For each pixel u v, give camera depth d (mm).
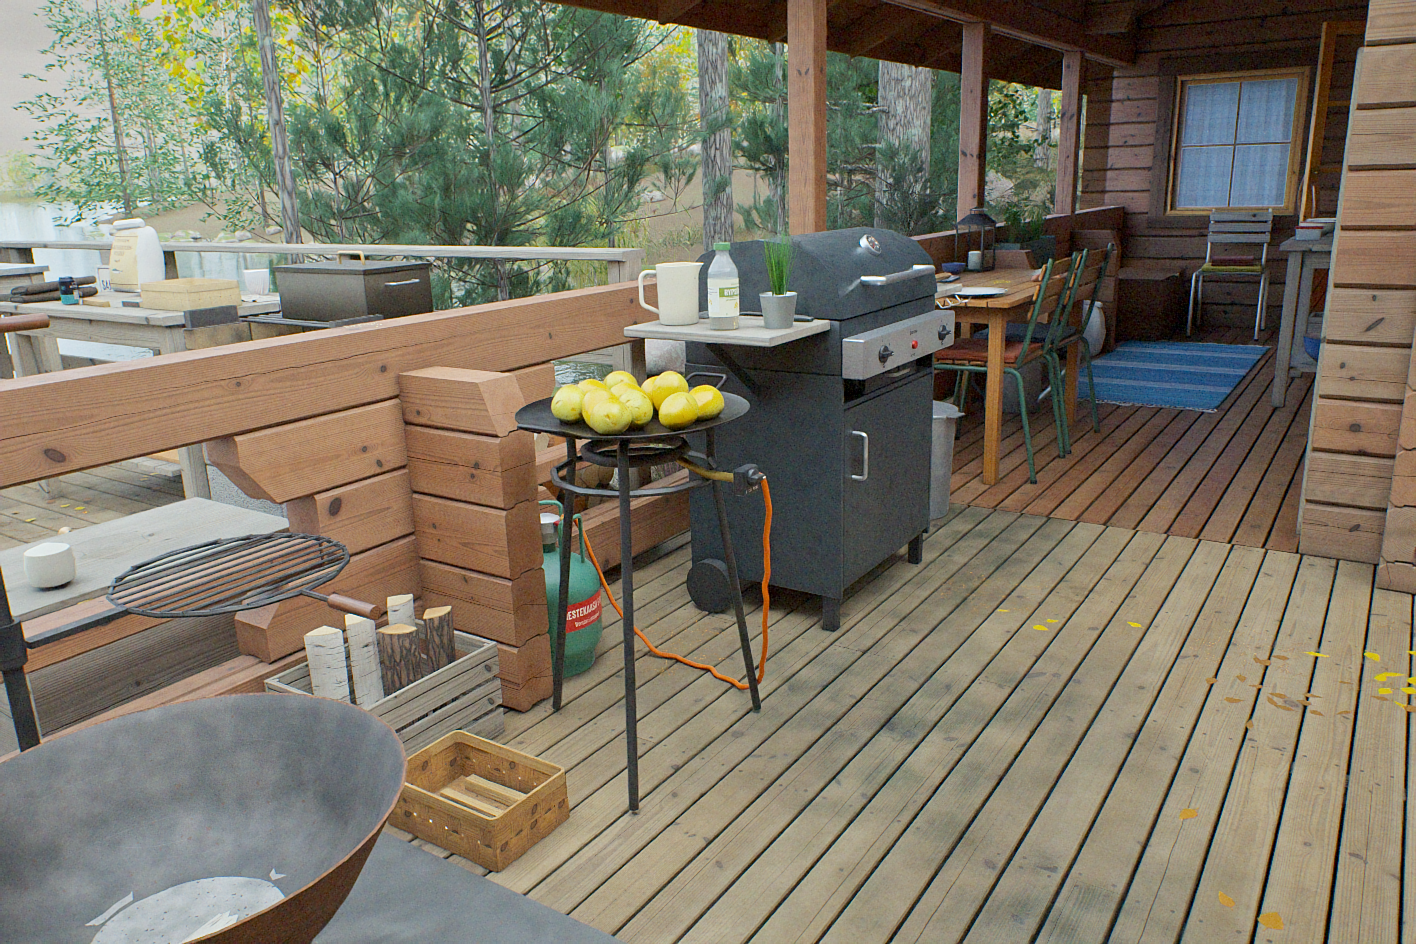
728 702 2471
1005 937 1689
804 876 1867
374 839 1338
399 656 2170
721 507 2240
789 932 1716
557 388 5057
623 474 1956
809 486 2758
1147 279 7187
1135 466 4298
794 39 3811
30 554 2105
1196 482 4061
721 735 2346
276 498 2167
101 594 2141
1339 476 3182
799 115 3872
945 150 9268
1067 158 6758
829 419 2676
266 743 1649
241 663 2209
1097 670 2573
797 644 2765
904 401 2986
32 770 1511
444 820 1933
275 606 2206
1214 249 7731
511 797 2069
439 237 6616
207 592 2078
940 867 1881
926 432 3158
